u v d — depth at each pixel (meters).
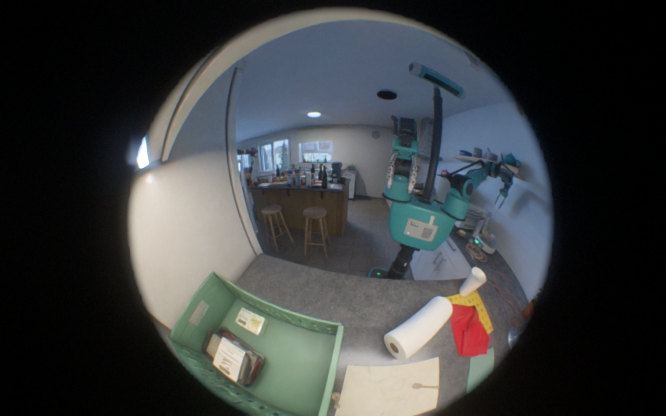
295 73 0.649
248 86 0.606
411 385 0.092
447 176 0.470
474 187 0.386
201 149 0.178
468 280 0.304
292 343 0.225
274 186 1.722
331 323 0.186
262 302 0.205
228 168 0.324
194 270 0.195
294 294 0.386
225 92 0.143
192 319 0.118
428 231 0.559
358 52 0.371
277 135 3.548
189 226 0.190
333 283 0.445
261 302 0.208
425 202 0.589
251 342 0.189
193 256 0.200
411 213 0.574
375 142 3.251
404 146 0.301
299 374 0.144
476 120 0.541
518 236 0.267
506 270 0.306
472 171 0.382
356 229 2.427
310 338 0.249
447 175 0.469
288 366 0.159
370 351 0.223
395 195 0.574
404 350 0.160
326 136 3.391
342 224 2.072
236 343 0.147
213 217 0.287
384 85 0.876
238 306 0.279
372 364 0.185
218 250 0.312
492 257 0.459
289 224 2.327
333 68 0.633
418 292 0.389
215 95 0.115
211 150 0.218
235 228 0.399
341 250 1.898
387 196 0.613
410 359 0.175
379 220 2.786
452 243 0.743
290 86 0.907
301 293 0.394
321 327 0.222
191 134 0.118
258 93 0.849
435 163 0.486
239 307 0.277
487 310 0.193
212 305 0.188
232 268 0.377
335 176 1.871
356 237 2.203
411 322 0.232
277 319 0.283
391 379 0.130
